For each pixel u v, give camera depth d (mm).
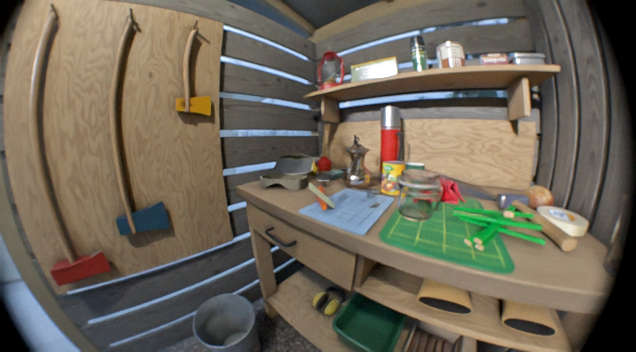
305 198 491
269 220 516
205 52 514
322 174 628
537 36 184
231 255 713
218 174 630
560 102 165
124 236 364
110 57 274
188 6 424
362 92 744
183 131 511
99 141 300
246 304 614
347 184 572
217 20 529
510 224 160
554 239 103
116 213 349
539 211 175
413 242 233
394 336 398
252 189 592
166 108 453
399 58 666
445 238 224
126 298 343
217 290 652
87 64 224
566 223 103
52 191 185
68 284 179
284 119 887
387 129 646
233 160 698
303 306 688
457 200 348
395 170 469
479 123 461
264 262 712
